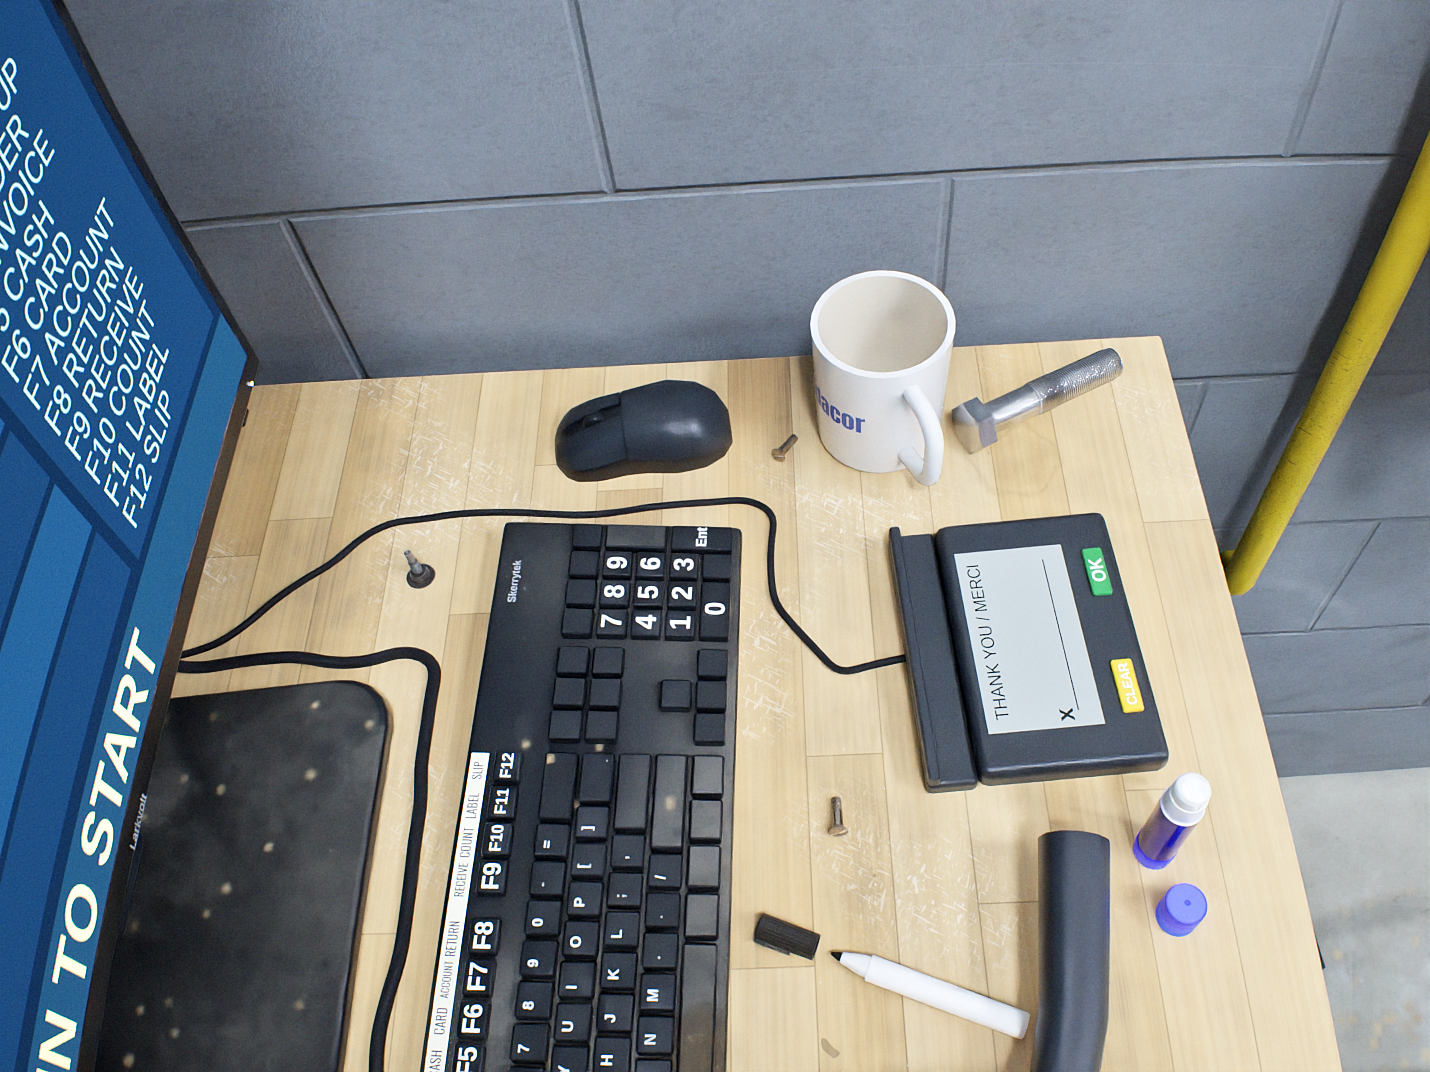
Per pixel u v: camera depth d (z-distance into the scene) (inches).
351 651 27.13
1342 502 39.39
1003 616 25.69
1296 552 41.96
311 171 27.13
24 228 17.72
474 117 26.05
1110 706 24.44
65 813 18.24
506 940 22.60
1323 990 21.98
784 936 22.66
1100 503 28.18
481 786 24.19
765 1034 22.20
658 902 22.76
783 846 24.12
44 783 17.75
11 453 17.37
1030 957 22.68
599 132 26.47
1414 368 33.72
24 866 17.01
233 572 28.48
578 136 26.55
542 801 23.77
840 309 27.87
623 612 26.14
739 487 29.02
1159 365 30.35
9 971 16.30
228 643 27.42
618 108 25.96
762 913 23.42
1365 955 54.97
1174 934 22.64
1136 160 27.43
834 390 26.85
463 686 26.49
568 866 23.40
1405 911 55.92
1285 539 41.22
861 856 23.92
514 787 23.91
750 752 25.25
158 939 23.08
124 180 20.77
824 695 25.87
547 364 32.83
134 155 21.19
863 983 22.60
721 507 28.72
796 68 25.23
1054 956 20.92
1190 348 32.89
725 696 25.15
